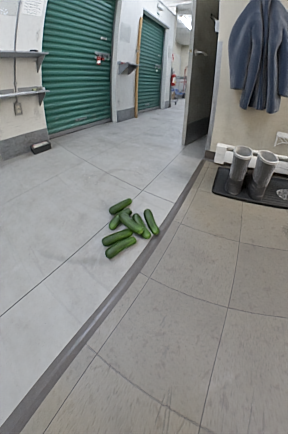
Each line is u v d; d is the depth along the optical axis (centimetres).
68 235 46.3
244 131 111.9
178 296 30.8
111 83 207.1
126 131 187.9
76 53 147.2
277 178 98.2
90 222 56.6
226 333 17.7
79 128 173.0
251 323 19.2
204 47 143.7
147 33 261.9
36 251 33.0
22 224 41.1
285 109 94.7
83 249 42.3
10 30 65.3
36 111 107.0
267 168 71.0
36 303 16.1
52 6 98.5
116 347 12.7
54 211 56.0
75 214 58.6
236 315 22.8
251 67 84.4
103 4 155.4
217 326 20.1
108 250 42.0
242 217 67.5
